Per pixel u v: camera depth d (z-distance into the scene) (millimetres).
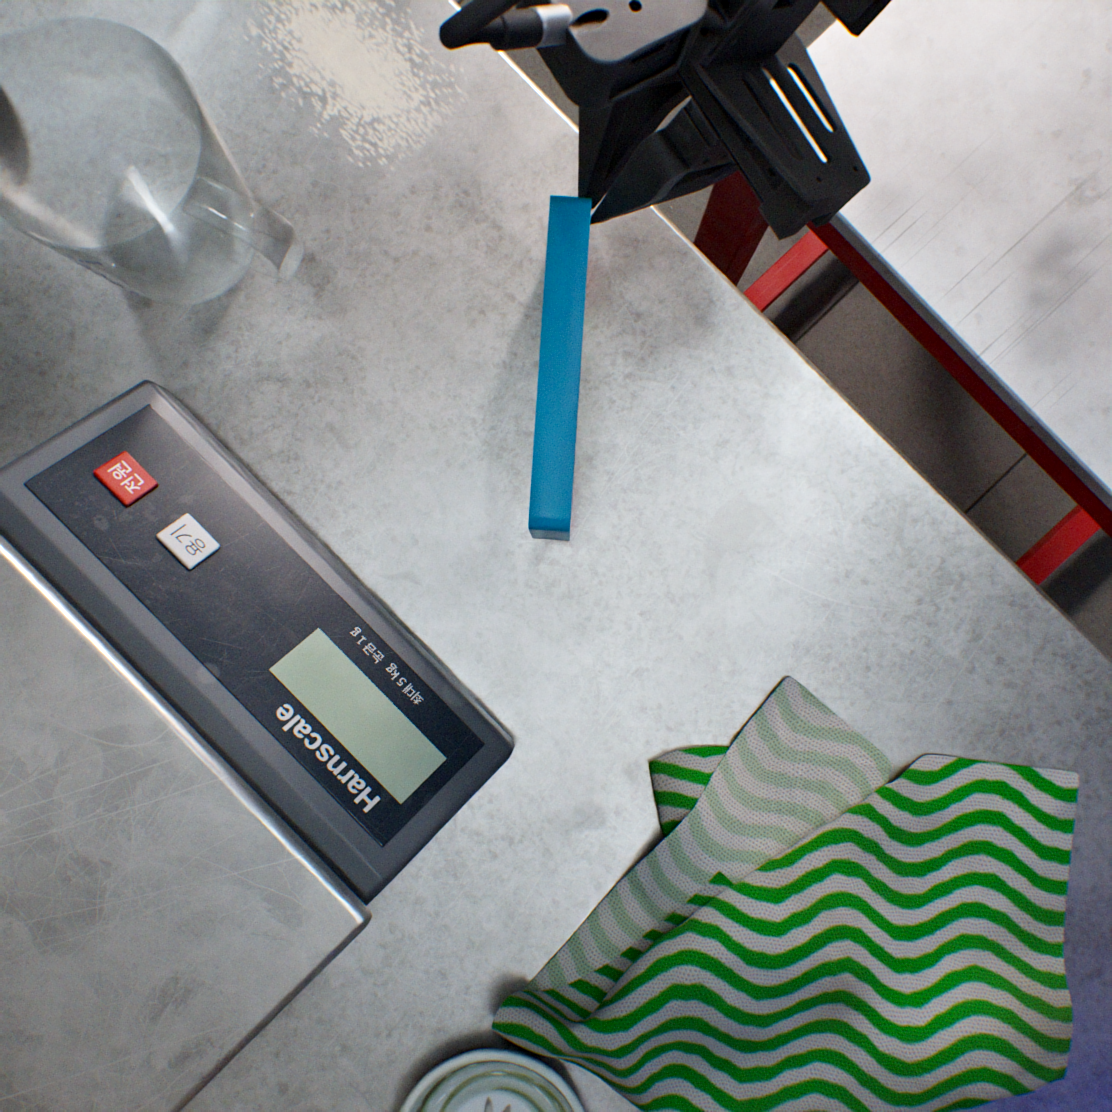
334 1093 585
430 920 588
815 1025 566
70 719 494
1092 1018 585
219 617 528
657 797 579
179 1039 489
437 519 594
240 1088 585
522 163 601
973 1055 567
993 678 591
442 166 601
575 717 591
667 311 598
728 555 594
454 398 597
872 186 610
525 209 600
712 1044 562
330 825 512
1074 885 588
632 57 370
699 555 594
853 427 596
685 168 464
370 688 540
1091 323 608
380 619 555
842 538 594
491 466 595
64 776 493
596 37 362
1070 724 590
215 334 598
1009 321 608
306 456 596
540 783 590
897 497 594
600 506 595
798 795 586
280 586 544
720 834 572
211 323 598
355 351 598
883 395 1481
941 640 592
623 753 590
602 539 594
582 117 494
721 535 594
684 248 599
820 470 595
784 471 595
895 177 610
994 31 613
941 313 608
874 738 590
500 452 596
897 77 612
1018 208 610
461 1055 563
